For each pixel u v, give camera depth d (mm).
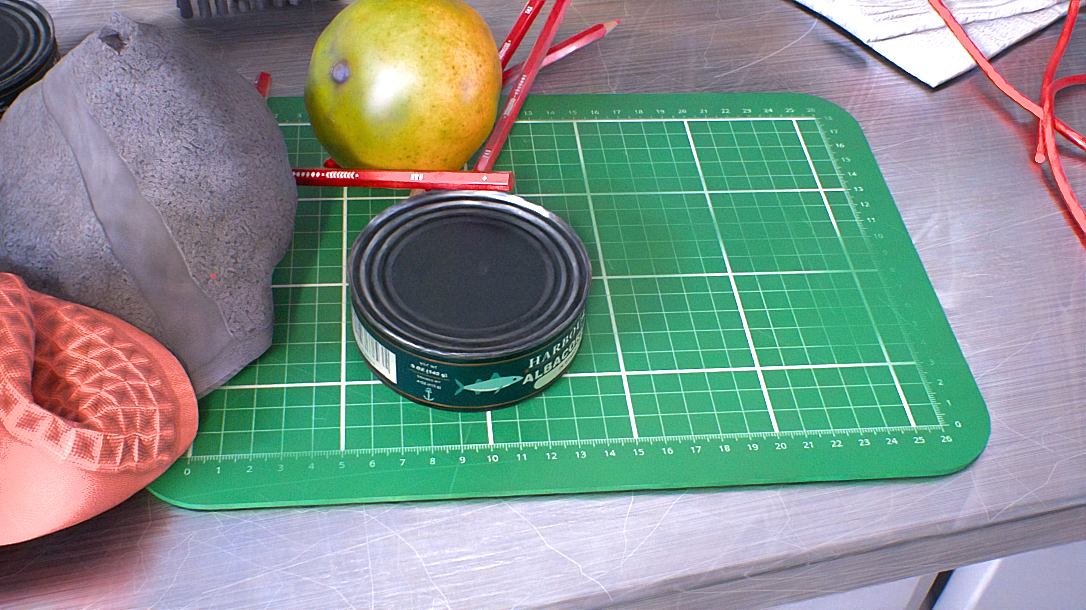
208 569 390
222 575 389
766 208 523
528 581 394
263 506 406
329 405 434
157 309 425
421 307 428
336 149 481
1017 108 592
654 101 571
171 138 420
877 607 511
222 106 431
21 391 363
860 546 413
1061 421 456
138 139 422
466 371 416
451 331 421
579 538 407
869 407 450
